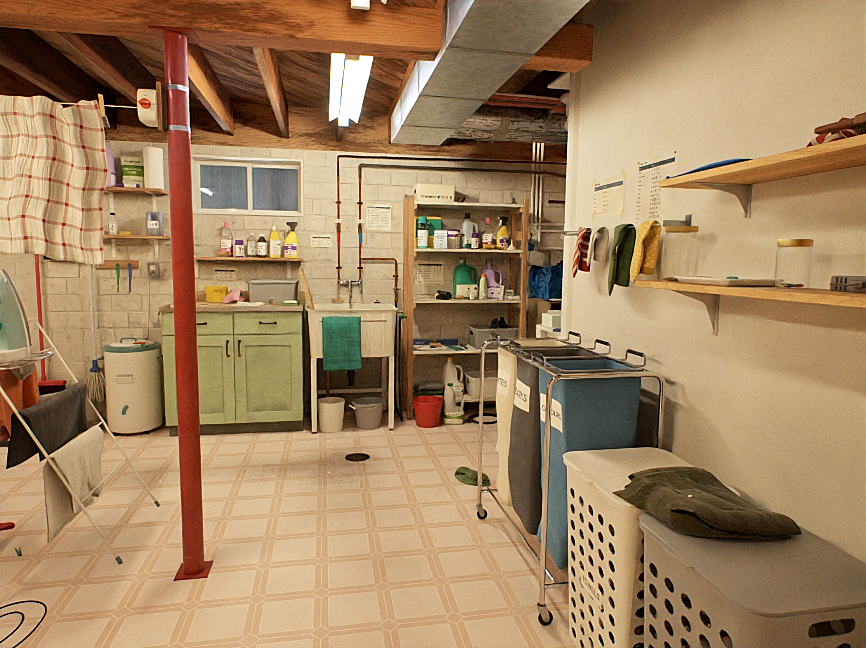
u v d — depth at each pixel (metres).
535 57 2.152
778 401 1.457
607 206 2.320
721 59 1.655
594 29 2.427
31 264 3.933
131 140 4.029
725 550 1.187
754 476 1.541
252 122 4.308
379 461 3.374
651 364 2.024
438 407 4.041
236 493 2.894
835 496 1.296
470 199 4.470
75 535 2.442
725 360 1.649
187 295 2.038
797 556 1.166
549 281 4.167
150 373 3.807
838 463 1.288
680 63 1.845
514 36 1.868
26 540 2.394
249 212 4.308
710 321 1.688
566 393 1.832
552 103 3.240
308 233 4.263
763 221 1.502
